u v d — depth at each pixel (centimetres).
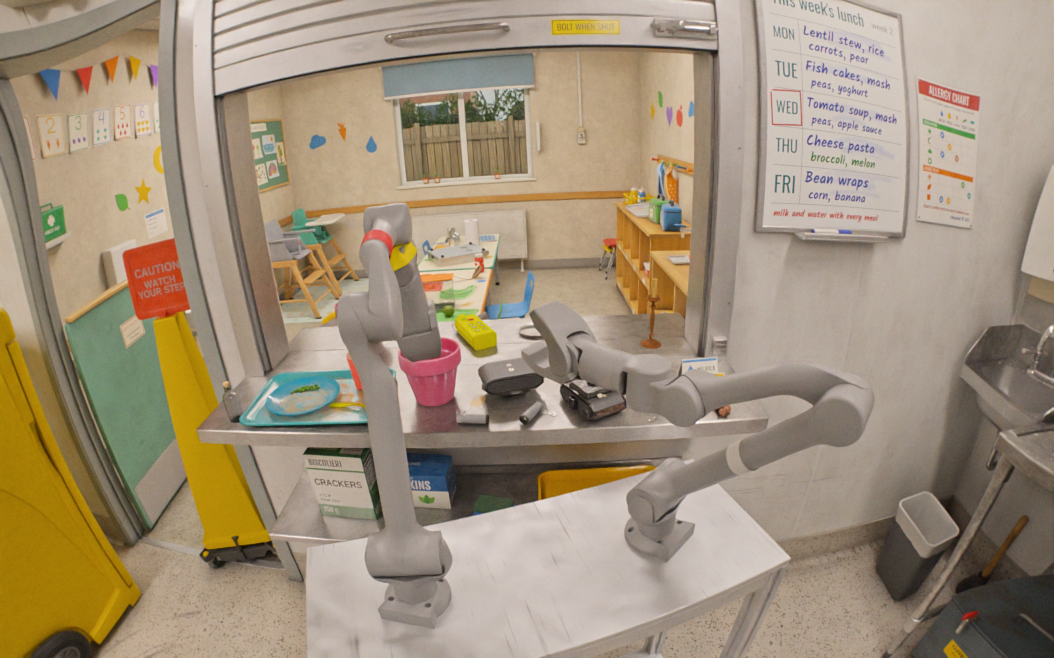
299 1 95.0
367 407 64.0
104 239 239.4
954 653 88.8
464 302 306.5
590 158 498.0
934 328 125.8
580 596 73.3
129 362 192.0
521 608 71.9
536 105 478.2
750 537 80.5
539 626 68.6
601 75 463.5
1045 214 98.1
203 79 100.7
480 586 76.3
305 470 150.1
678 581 74.0
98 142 218.2
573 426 104.9
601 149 493.8
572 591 74.4
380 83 471.1
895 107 99.6
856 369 132.3
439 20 97.9
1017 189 103.9
